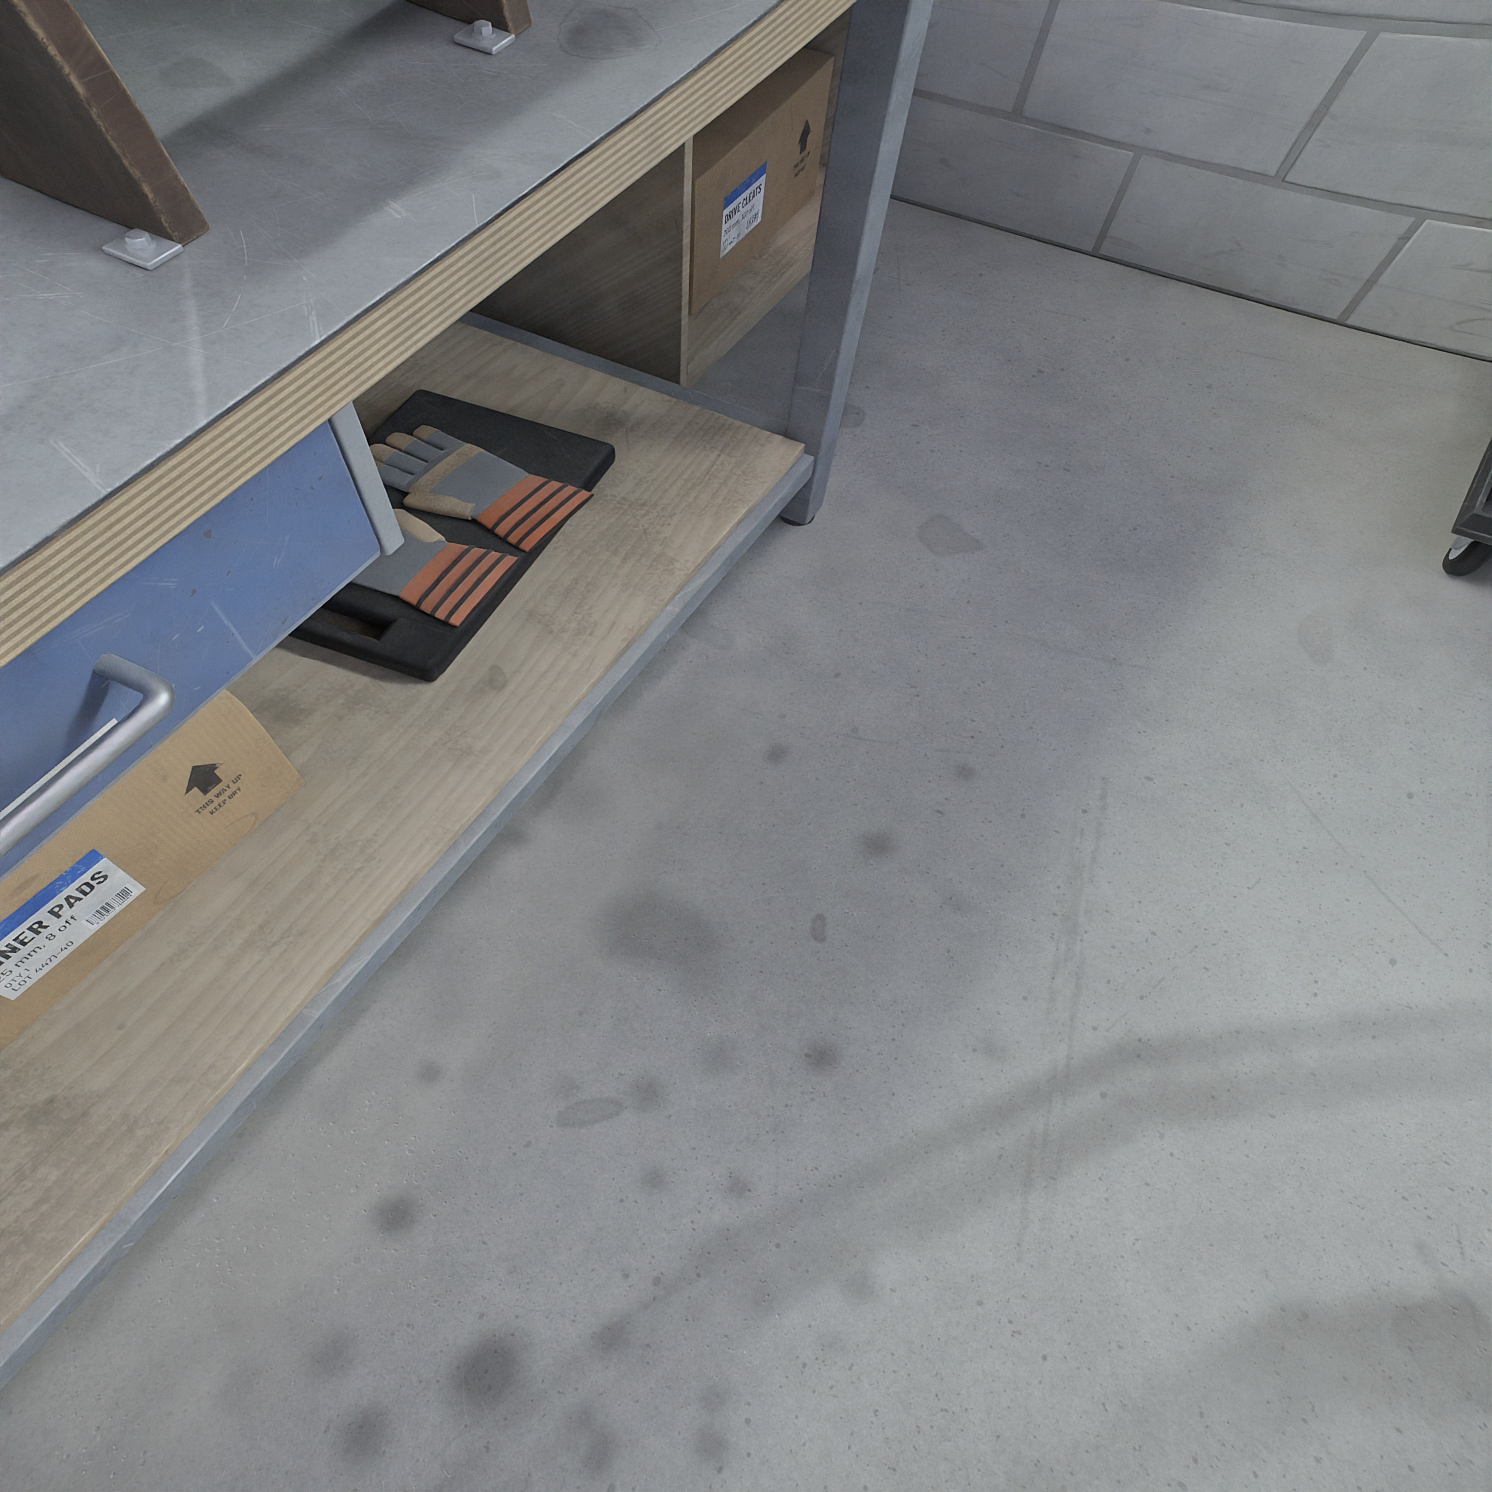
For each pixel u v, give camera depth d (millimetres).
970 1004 1145
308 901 1002
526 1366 955
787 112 1575
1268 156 1653
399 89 564
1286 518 1557
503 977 1144
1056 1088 1101
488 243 517
